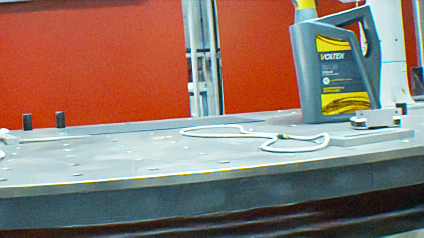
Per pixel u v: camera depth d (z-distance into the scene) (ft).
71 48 8.387
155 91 8.406
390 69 4.123
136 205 2.334
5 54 8.370
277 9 8.445
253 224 3.496
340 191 2.351
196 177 2.109
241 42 8.432
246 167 2.112
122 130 4.322
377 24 4.170
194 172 2.109
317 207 3.723
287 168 2.115
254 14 8.438
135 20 8.405
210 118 4.926
